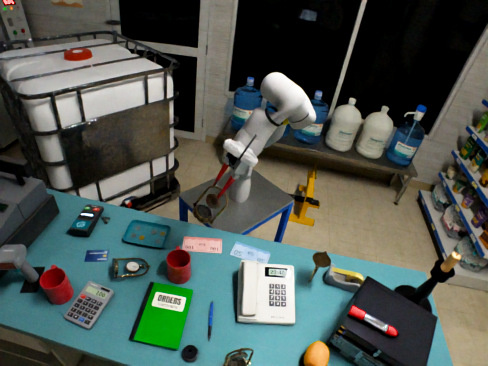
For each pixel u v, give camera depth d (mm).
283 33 2597
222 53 2758
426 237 2674
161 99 2002
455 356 1812
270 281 1018
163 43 2789
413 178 3213
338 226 2649
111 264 1049
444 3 2189
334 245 2470
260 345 898
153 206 2558
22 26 2698
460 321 2018
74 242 1097
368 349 826
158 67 1961
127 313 919
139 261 1077
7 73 1780
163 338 862
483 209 2190
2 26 2493
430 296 1101
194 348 844
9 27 2570
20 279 944
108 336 853
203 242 1184
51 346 941
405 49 2470
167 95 2023
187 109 3210
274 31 2600
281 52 2711
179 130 3392
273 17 2524
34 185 1036
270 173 3127
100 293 937
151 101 1953
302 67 2764
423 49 2436
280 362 863
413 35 2384
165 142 2196
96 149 1809
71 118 1617
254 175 1694
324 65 2712
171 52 2829
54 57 1945
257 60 2799
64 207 1225
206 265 1105
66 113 1581
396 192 3164
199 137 3400
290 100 649
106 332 861
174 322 906
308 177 2547
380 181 3284
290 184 3028
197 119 3259
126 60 1999
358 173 3312
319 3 2381
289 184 3025
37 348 920
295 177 3129
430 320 854
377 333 807
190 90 3064
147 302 945
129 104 1846
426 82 2606
